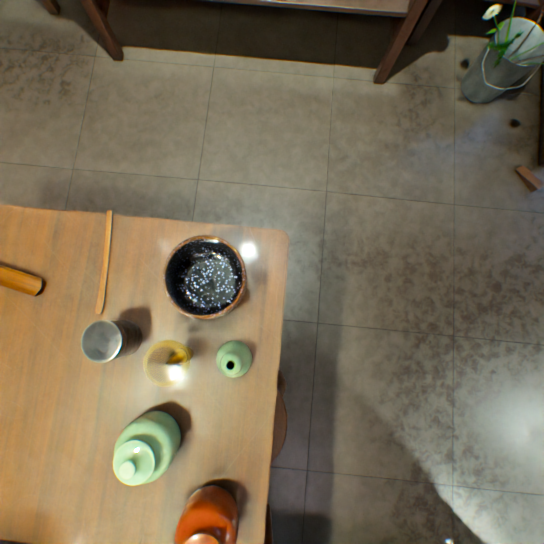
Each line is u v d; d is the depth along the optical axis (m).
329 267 1.193
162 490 0.416
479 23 1.351
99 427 0.427
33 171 1.245
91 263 0.460
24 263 0.460
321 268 1.192
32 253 0.462
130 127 1.274
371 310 1.170
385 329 1.161
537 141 1.272
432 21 1.351
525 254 1.204
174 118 1.280
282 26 1.345
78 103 1.288
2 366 0.439
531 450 1.102
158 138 1.267
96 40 1.331
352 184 1.242
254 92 1.299
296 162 1.254
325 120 1.281
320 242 1.207
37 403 0.432
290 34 1.340
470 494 1.081
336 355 1.146
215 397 0.434
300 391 1.128
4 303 0.451
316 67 1.317
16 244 0.464
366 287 1.183
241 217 1.220
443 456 1.098
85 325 0.447
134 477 0.335
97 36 1.334
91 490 0.416
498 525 1.067
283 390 0.767
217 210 1.223
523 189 1.242
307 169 1.250
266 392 0.435
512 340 1.157
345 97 1.297
